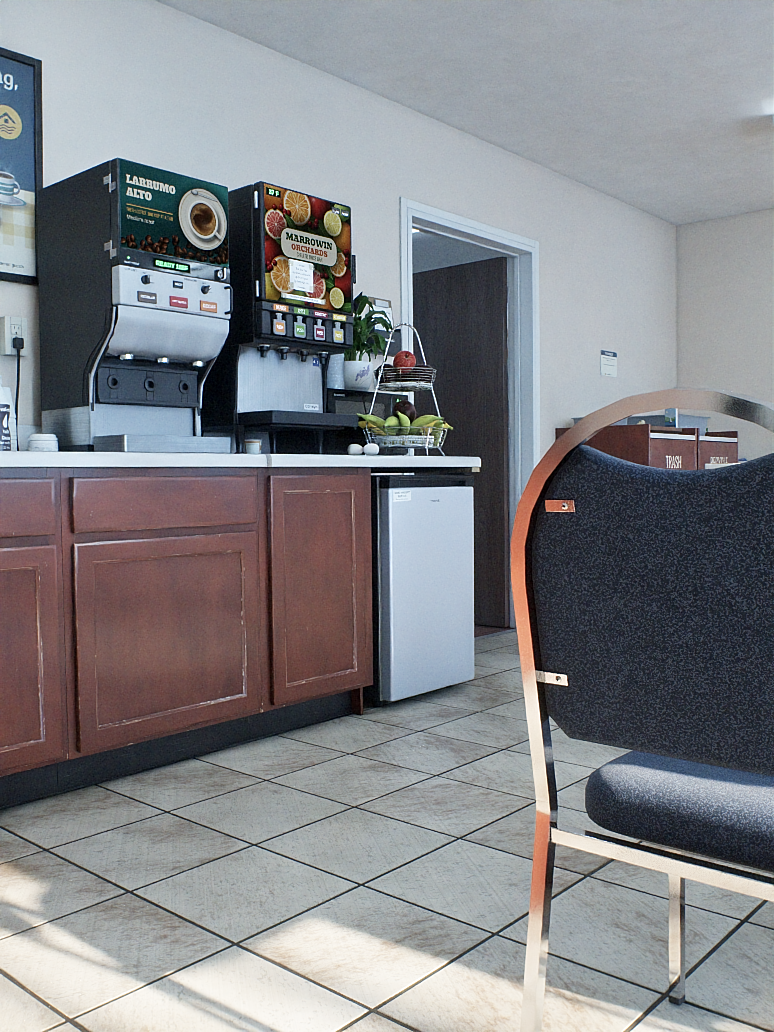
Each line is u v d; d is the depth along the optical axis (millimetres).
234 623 2889
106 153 3168
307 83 3846
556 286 5293
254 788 2582
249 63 3617
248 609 2919
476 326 5284
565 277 5362
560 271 5321
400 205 4282
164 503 2680
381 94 4161
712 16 3438
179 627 2737
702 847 1070
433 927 1767
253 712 2970
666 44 3673
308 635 3123
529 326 5111
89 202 2715
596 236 5614
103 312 2688
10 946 1697
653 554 1014
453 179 4579
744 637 969
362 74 3947
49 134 3011
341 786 2593
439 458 3531
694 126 4562
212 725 2928
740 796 1081
